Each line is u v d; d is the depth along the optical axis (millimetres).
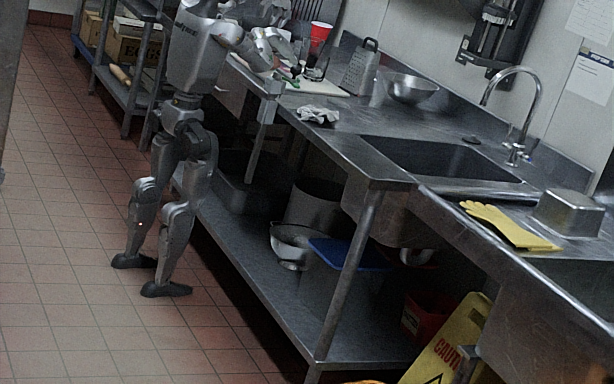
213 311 3542
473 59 3293
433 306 3330
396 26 4060
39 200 4126
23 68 5987
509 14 3234
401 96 3596
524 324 2298
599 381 2093
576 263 2468
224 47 3236
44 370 2926
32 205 4059
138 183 3571
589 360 2104
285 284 3412
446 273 3623
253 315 3586
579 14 3095
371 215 2756
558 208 2618
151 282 3528
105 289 3507
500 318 2376
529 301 2203
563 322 2102
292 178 4241
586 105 3042
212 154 3345
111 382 2950
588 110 3032
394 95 3613
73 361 3010
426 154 3224
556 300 2126
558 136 3144
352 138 3007
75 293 3426
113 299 3450
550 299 2143
